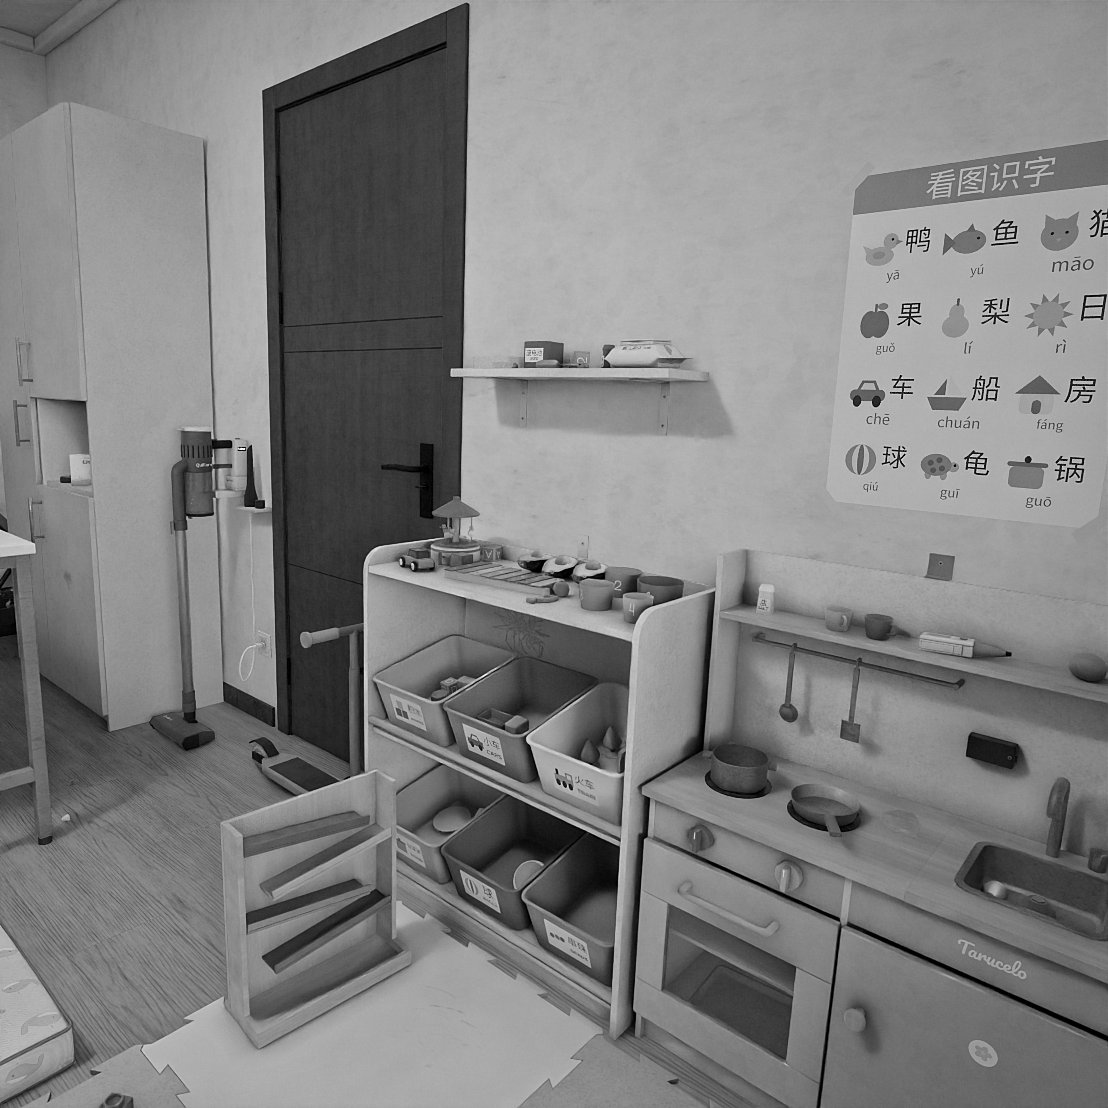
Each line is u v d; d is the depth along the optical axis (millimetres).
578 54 1708
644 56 1605
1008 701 1283
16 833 2127
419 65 2027
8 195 2806
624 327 1710
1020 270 1221
